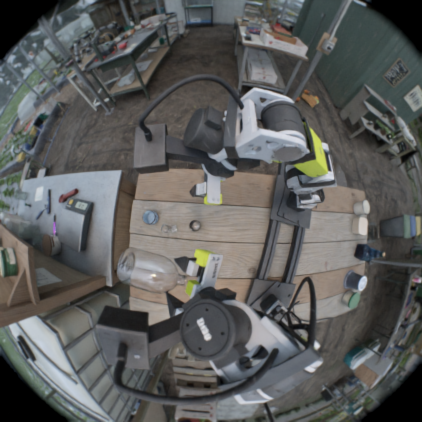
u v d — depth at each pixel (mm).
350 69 997
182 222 613
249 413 816
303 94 1693
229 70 1808
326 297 552
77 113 1713
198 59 1880
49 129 1514
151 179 643
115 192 581
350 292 519
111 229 555
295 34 1832
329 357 1059
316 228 611
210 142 175
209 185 278
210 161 245
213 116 152
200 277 222
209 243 600
